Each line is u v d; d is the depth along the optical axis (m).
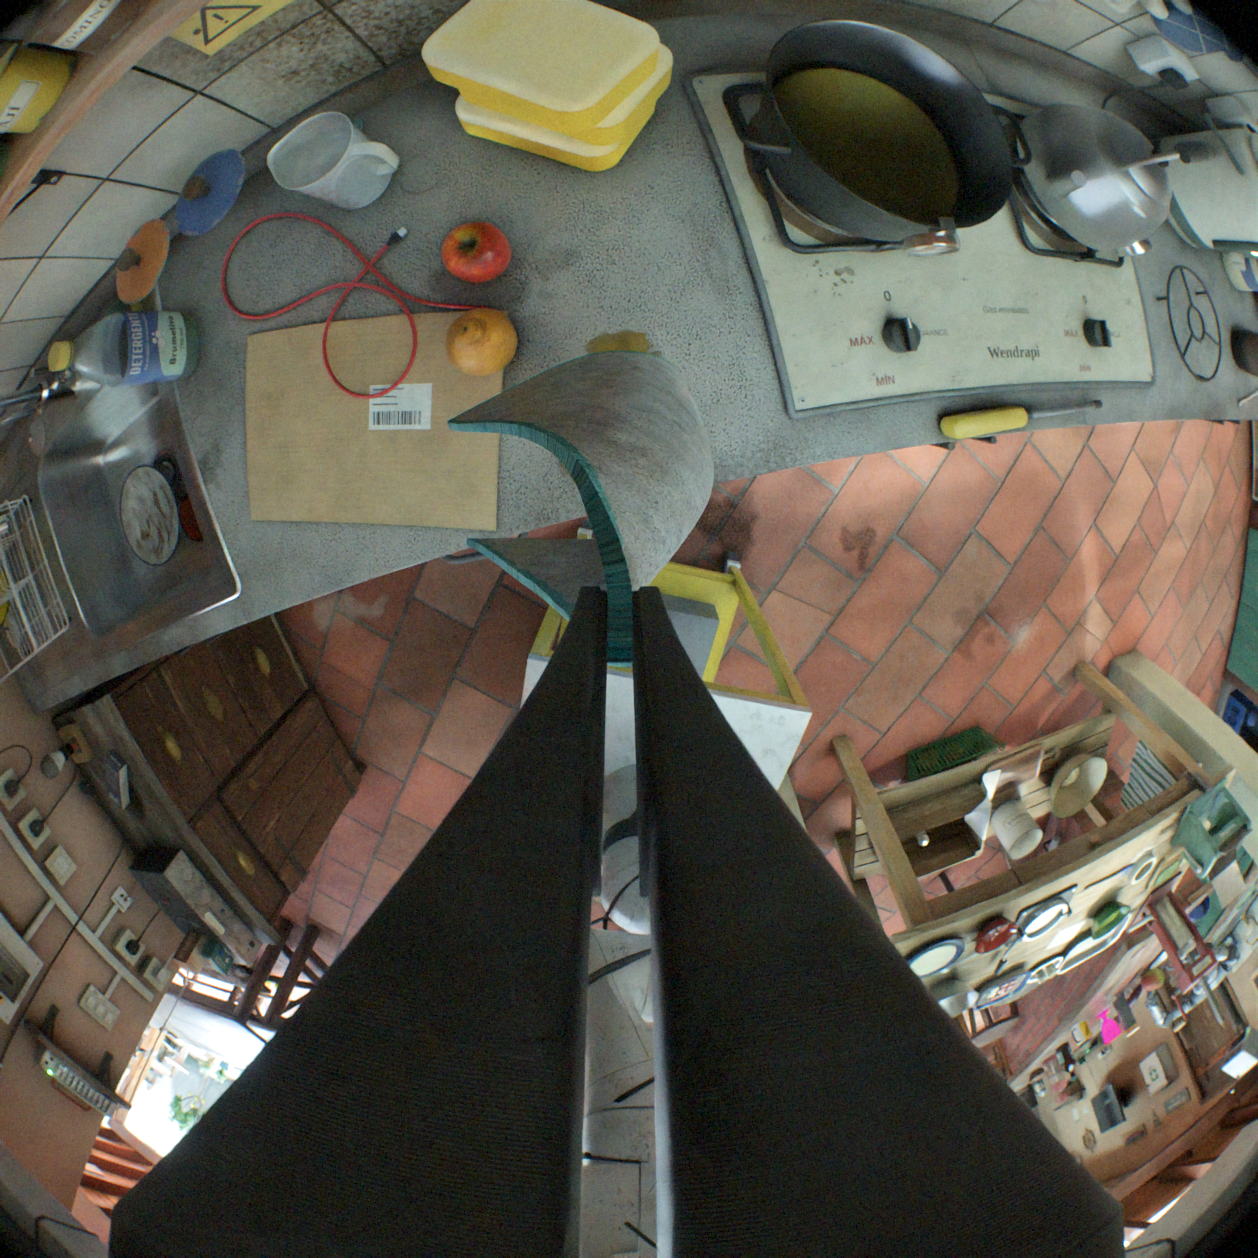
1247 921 1.201
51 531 0.591
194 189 0.277
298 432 0.533
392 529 0.586
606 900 0.650
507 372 0.510
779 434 0.524
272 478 0.557
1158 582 1.401
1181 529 1.294
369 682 1.738
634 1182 0.238
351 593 1.602
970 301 0.428
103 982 0.746
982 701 1.662
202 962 0.962
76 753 0.863
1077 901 0.937
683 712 0.064
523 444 0.542
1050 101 0.257
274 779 1.375
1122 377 0.425
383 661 1.704
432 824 2.006
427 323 0.483
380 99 0.353
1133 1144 1.308
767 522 1.454
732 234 0.436
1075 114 0.184
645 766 0.057
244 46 0.162
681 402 0.230
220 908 1.025
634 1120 0.340
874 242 0.404
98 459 0.692
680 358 0.497
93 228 0.270
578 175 0.413
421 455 0.545
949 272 0.417
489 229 0.401
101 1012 0.677
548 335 0.492
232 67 0.183
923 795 1.522
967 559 1.453
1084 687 1.619
